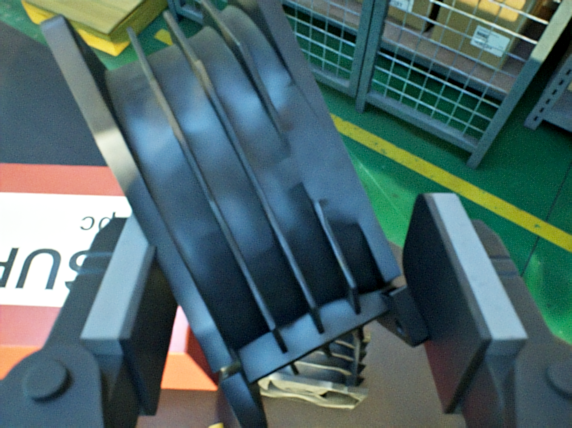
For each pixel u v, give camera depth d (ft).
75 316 0.226
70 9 5.055
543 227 4.167
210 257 0.258
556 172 4.467
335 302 0.303
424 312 0.289
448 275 0.249
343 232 0.269
